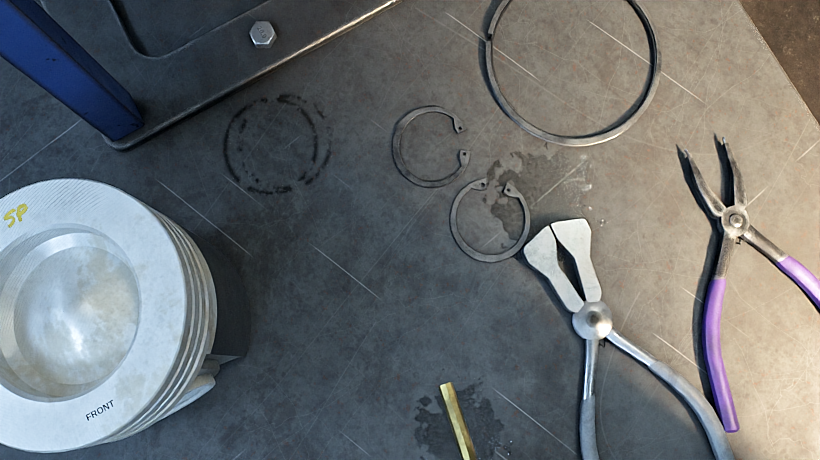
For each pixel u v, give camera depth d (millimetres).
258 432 430
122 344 330
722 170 460
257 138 463
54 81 366
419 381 436
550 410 433
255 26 462
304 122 465
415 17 479
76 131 464
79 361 326
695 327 442
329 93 469
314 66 472
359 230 453
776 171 460
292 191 457
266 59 465
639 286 446
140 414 310
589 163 461
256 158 461
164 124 457
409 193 457
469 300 445
